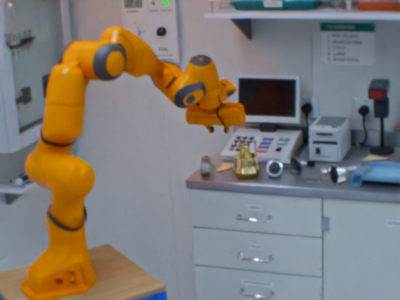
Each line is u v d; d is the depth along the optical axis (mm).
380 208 2567
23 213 3269
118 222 3568
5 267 3158
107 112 3426
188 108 2703
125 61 2237
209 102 2613
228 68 3174
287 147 2938
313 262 2708
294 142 2969
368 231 2604
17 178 3140
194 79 2529
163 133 3360
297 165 2739
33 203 3338
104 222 3595
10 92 2881
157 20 3184
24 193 3270
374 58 2950
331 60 3012
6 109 2881
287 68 3088
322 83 3055
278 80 3019
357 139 3046
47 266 2256
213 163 2937
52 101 2183
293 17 2738
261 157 2905
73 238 2262
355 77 3002
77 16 3346
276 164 2725
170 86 2545
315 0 2698
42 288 2249
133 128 3404
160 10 3167
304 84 3082
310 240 2688
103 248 2576
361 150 2982
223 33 3139
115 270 2411
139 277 2356
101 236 3623
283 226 2709
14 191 3023
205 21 3151
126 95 3370
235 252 2803
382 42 2925
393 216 2559
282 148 2936
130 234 3564
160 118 3345
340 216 2625
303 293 2755
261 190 2687
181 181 3395
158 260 3551
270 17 2767
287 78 3008
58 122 2183
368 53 2952
